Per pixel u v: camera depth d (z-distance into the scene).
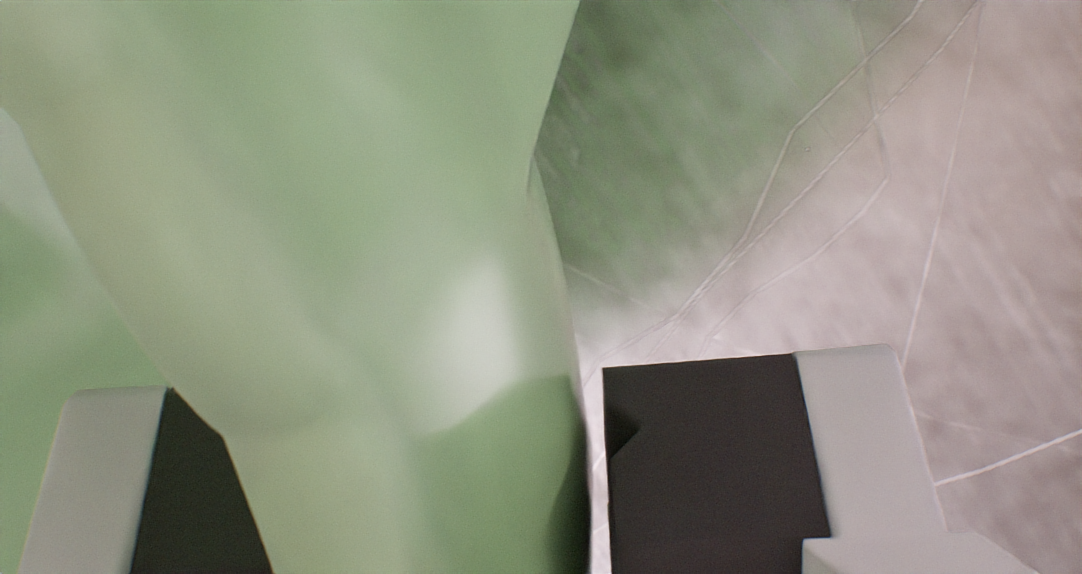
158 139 0.078
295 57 0.088
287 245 0.082
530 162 0.107
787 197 0.154
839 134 0.150
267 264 0.080
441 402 0.092
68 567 0.099
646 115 0.154
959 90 0.146
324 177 0.087
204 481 0.104
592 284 0.163
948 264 0.153
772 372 0.109
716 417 0.106
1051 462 0.159
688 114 0.153
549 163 0.158
